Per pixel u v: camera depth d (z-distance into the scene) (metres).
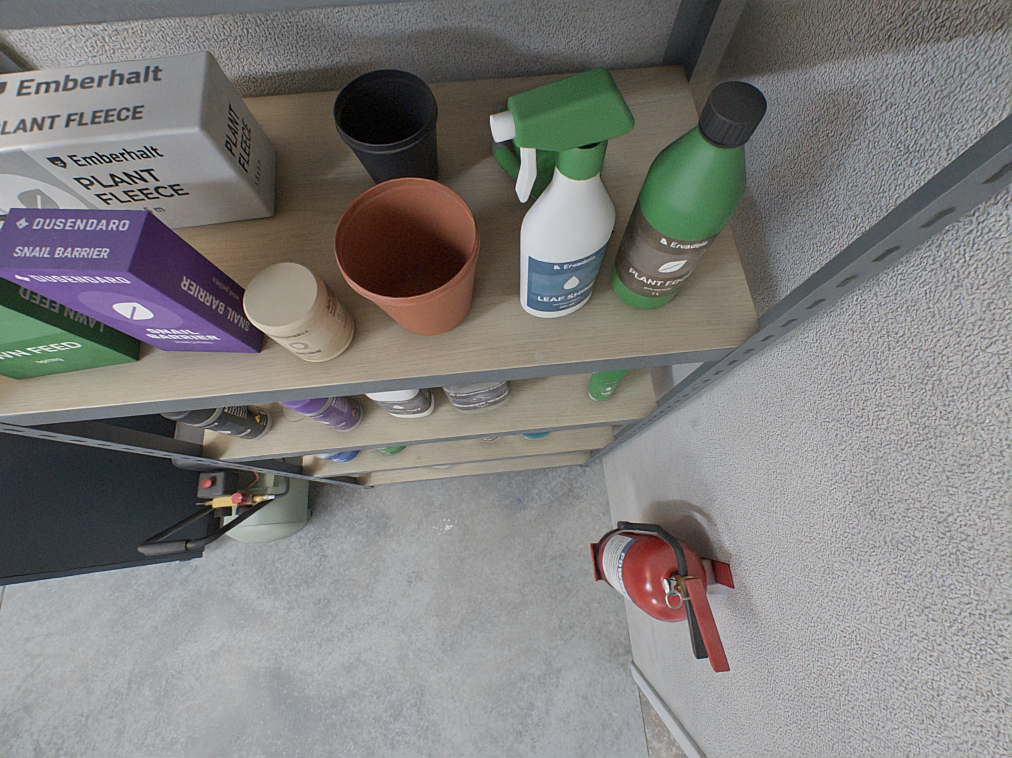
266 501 1.331
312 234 0.524
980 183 0.239
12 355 0.420
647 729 1.450
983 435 0.323
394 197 0.417
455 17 0.536
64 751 1.437
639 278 0.436
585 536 1.637
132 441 0.675
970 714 0.352
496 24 0.549
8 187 0.437
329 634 1.539
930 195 0.285
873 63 0.384
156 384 0.466
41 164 0.419
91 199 0.465
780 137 0.513
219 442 0.828
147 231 0.331
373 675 1.500
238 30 0.527
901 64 0.359
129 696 1.484
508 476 1.706
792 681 0.591
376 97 0.493
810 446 0.511
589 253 0.377
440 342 0.480
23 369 0.449
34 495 1.028
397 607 1.565
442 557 1.616
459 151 0.562
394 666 1.508
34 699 1.482
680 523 0.949
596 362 0.480
